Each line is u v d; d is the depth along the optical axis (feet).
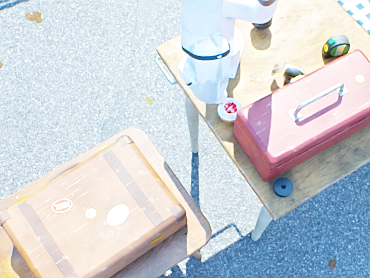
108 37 7.219
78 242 4.298
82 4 7.380
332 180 4.043
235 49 4.111
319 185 4.024
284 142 3.602
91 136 6.716
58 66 7.034
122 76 7.026
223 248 6.306
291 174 4.044
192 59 3.091
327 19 4.539
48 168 6.546
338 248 6.369
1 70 6.976
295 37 4.463
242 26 4.477
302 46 4.436
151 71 7.071
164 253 4.779
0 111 6.777
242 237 6.362
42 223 4.333
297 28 4.495
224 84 3.279
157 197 4.456
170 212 4.417
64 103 6.855
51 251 4.259
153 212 4.406
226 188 6.562
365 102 3.734
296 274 6.240
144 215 4.399
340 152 4.124
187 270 6.199
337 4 4.597
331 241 6.394
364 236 6.434
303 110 3.691
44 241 4.284
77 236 4.314
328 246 6.372
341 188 6.630
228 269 6.224
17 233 4.301
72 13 7.323
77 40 7.181
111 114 6.832
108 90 6.947
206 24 2.915
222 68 3.111
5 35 7.158
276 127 3.637
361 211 6.540
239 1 3.478
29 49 7.101
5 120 6.738
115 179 4.493
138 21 7.327
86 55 7.109
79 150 6.645
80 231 4.329
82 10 7.347
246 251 6.306
